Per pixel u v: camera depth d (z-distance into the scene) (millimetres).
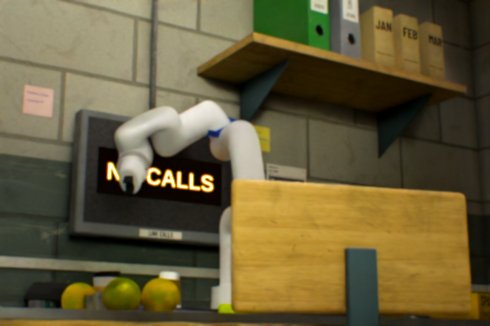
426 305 944
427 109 2739
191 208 2024
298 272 904
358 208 946
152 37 2147
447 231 976
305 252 912
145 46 2162
